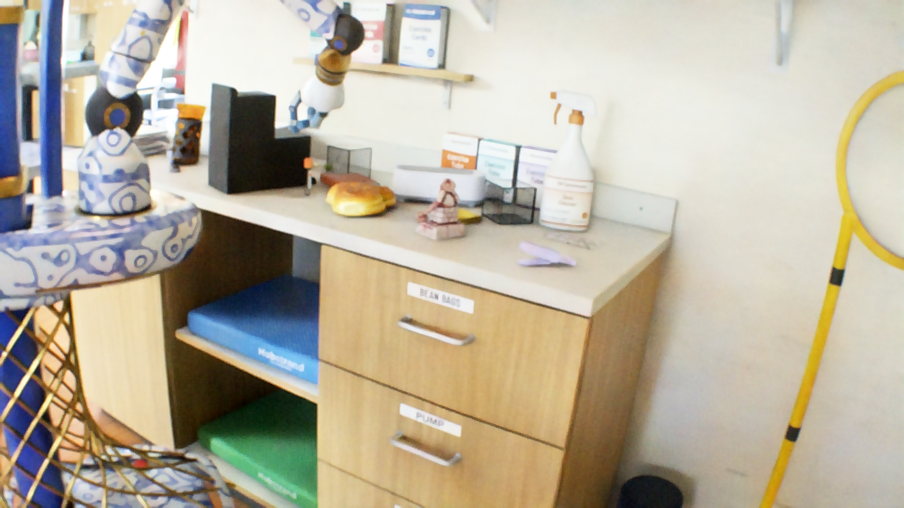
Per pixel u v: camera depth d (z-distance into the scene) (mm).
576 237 1373
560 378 1135
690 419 1570
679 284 1521
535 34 1563
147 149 1818
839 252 1045
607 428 1413
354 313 1329
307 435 1858
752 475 1512
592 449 1341
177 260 1197
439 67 1681
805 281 1367
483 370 1208
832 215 1308
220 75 2105
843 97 1242
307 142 1580
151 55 1098
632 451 1666
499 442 1225
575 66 1533
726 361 1497
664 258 1527
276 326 1663
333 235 1294
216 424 1850
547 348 1136
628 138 1509
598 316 1129
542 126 1608
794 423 1140
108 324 1824
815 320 1371
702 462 1574
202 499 1409
